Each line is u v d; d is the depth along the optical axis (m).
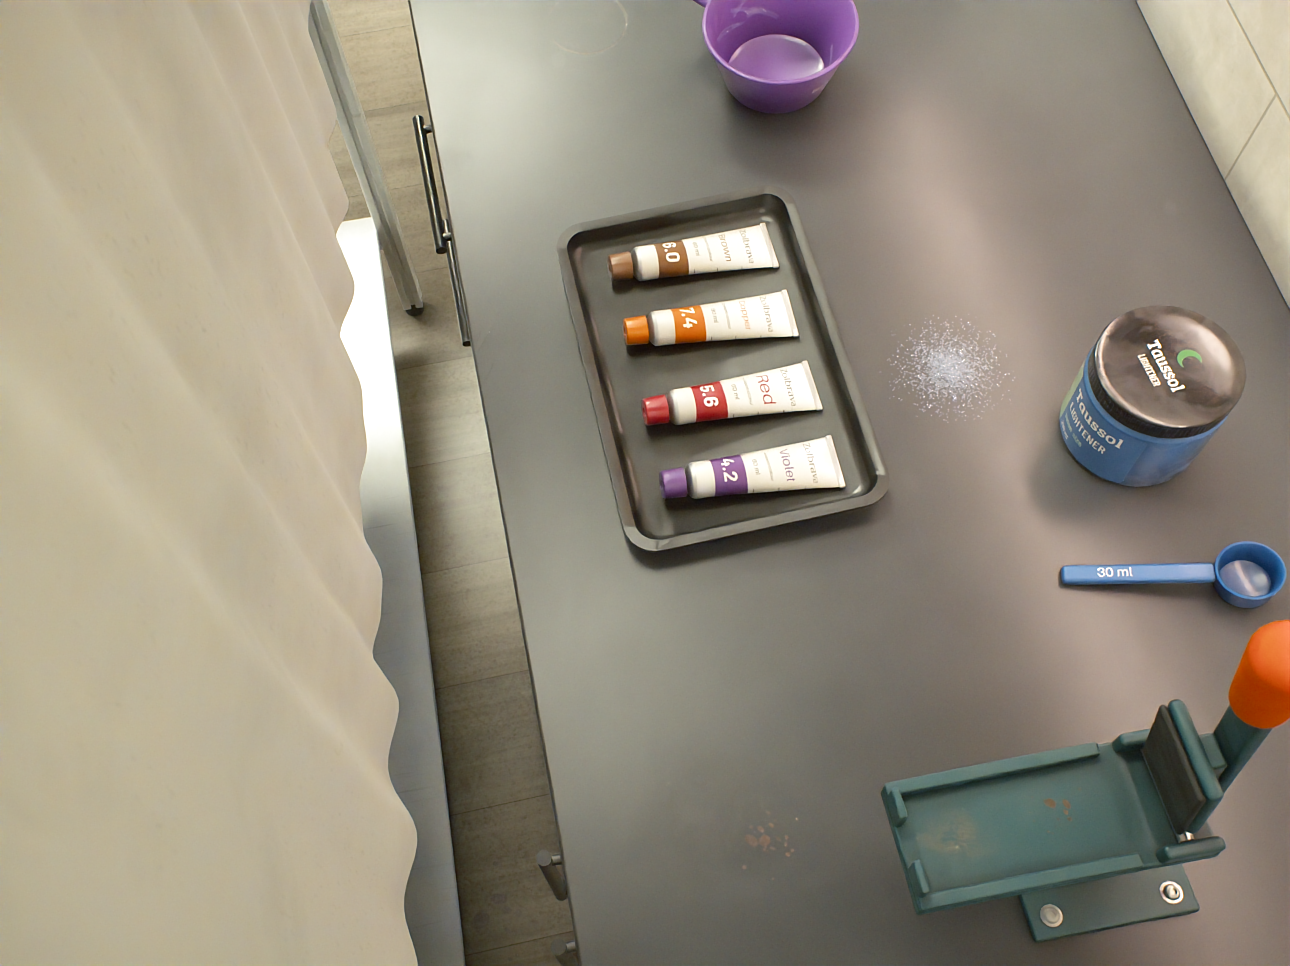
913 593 0.962
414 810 1.602
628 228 1.097
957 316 1.063
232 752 0.560
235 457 0.647
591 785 0.912
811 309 1.062
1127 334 0.941
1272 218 1.050
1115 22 1.187
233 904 0.525
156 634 0.475
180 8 0.703
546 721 0.932
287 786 0.637
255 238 0.792
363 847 0.790
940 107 1.156
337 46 1.653
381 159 2.329
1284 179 1.026
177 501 0.552
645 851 0.891
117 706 0.444
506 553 1.991
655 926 0.870
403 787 1.615
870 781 0.905
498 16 1.224
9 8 0.458
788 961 0.858
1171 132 1.132
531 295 1.090
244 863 0.548
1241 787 0.895
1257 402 1.018
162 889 0.452
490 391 1.052
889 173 1.128
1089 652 0.938
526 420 1.039
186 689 0.507
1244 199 1.083
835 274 1.086
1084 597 0.956
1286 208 1.030
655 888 0.880
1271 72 1.019
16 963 0.333
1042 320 1.058
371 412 1.845
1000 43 1.183
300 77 1.037
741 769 0.912
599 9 1.223
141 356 0.515
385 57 2.430
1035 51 1.178
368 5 2.486
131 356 0.505
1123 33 1.181
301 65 1.120
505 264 1.105
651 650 0.952
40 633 0.393
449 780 1.845
